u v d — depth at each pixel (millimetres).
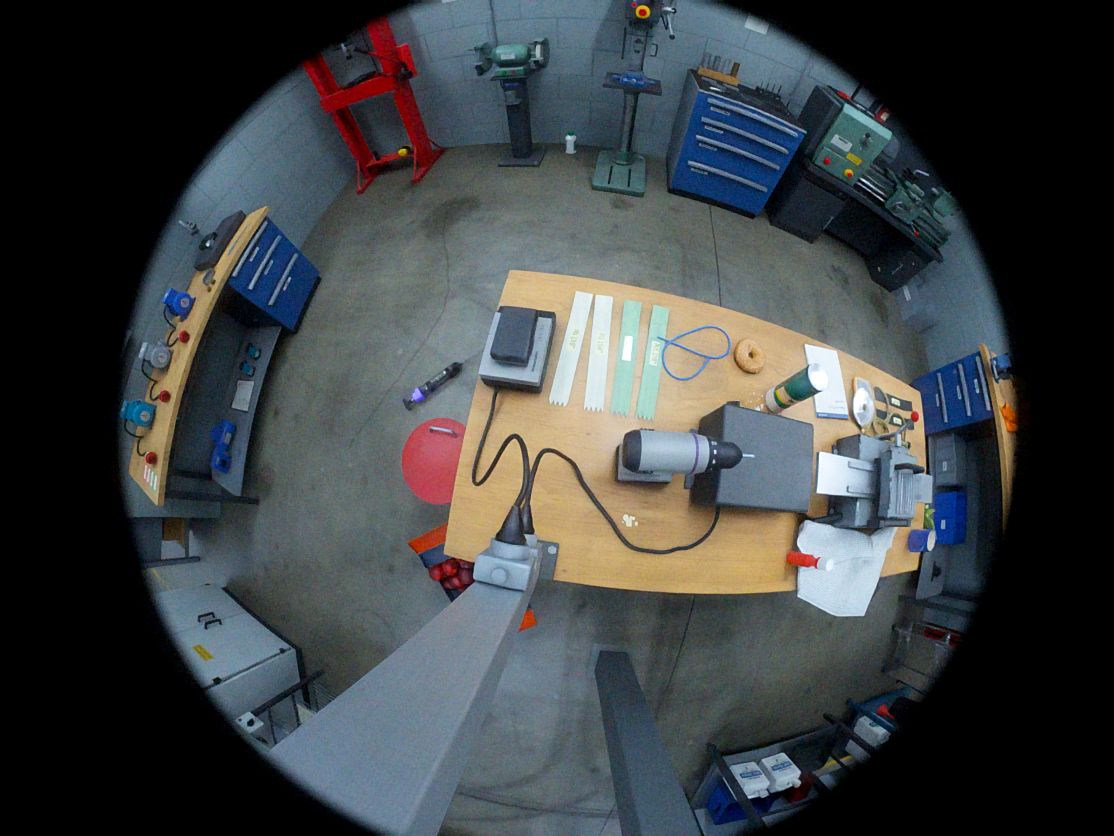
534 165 1968
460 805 1014
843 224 1659
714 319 749
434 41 960
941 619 1019
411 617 1371
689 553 639
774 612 1355
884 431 689
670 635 1357
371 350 1667
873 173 986
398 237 1852
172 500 964
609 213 1861
